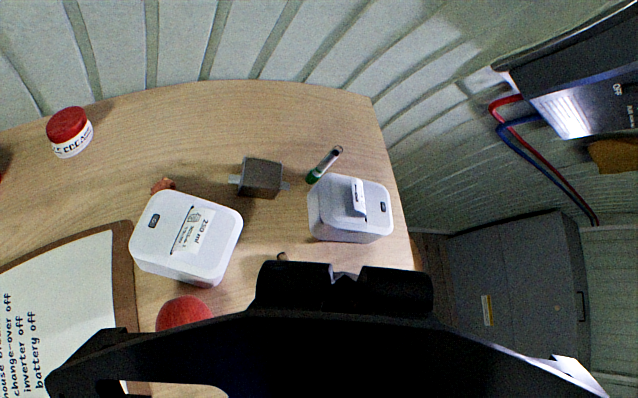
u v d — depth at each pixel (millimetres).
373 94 326
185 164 222
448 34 139
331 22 121
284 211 306
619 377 1281
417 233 1539
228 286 289
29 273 135
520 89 206
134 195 199
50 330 172
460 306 1793
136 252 189
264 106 246
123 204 194
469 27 114
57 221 143
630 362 1213
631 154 253
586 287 1284
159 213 190
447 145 551
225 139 237
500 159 613
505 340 1591
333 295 92
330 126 307
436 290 1690
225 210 228
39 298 154
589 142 370
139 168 189
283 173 293
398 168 691
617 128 182
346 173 340
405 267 426
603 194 722
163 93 153
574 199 826
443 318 1759
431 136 504
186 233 203
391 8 96
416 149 584
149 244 193
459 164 672
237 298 298
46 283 156
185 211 205
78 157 125
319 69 233
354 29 140
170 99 165
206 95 193
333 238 339
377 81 284
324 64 221
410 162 655
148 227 188
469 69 227
